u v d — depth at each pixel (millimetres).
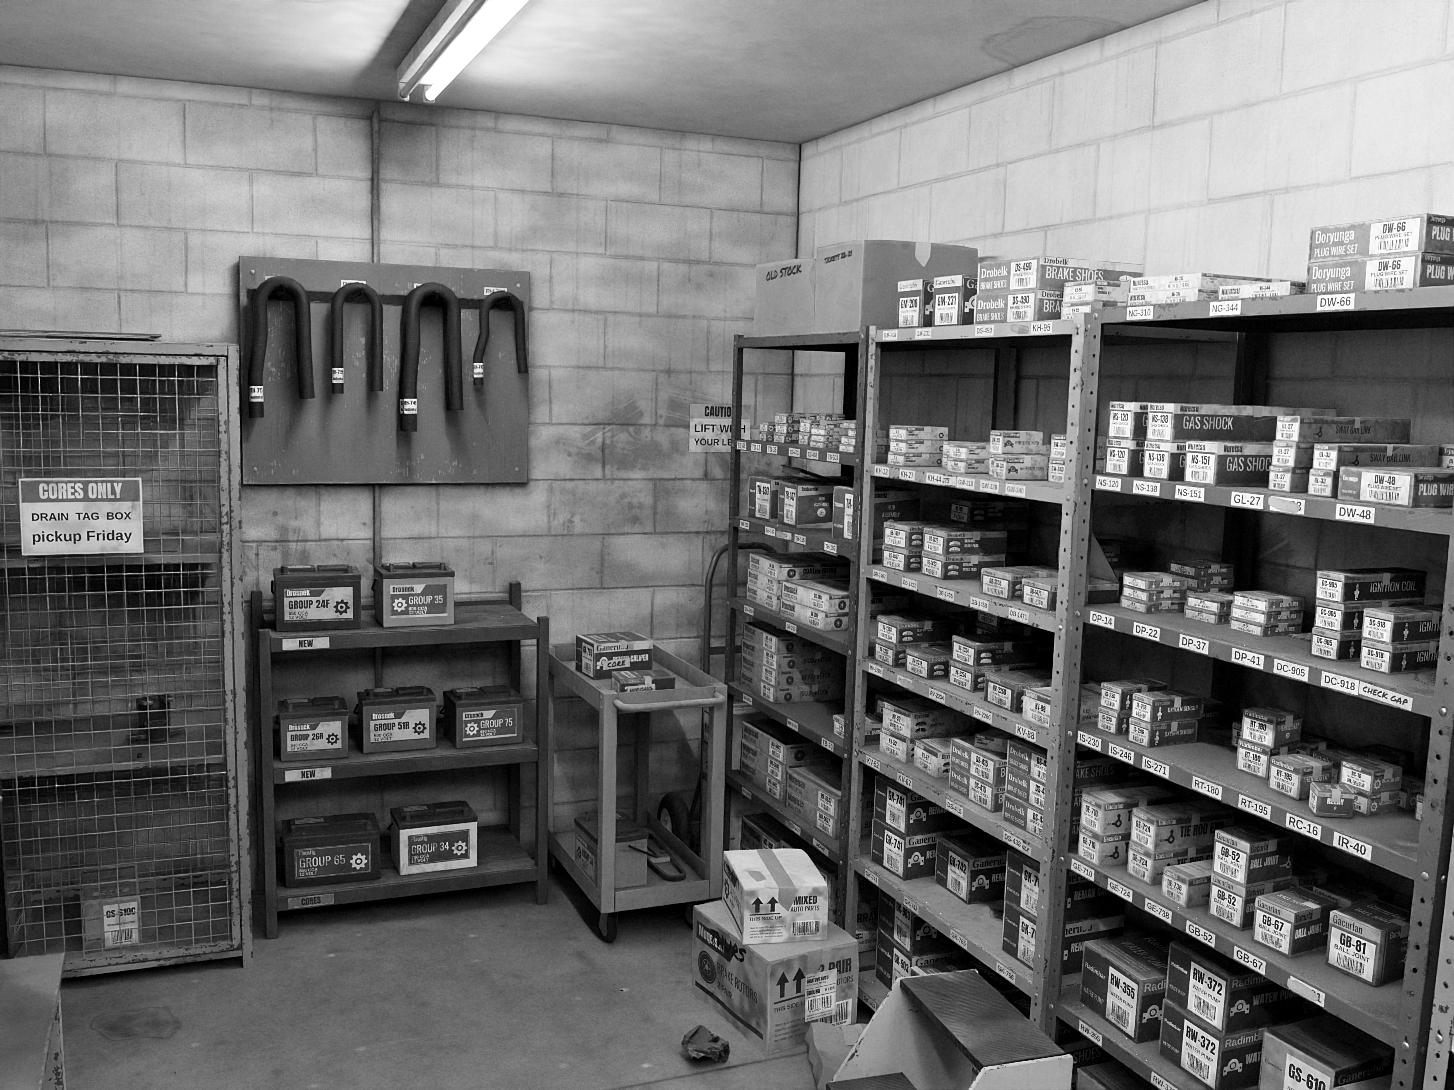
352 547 4469
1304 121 2729
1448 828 1948
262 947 4038
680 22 3297
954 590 3173
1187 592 2717
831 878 3944
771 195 4905
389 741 4252
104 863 4282
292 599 4055
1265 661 2262
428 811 4387
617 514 4829
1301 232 2746
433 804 4450
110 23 3397
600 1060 3424
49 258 3992
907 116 4206
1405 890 2547
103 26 3428
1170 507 3141
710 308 4868
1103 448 2976
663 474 4879
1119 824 2714
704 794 4741
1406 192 2505
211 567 4297
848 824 3717
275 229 4239
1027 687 3031
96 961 3721
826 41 3441
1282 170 2788
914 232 4187
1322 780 2295
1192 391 3061
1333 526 2692
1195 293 2460
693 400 4889
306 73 3939
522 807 4834
